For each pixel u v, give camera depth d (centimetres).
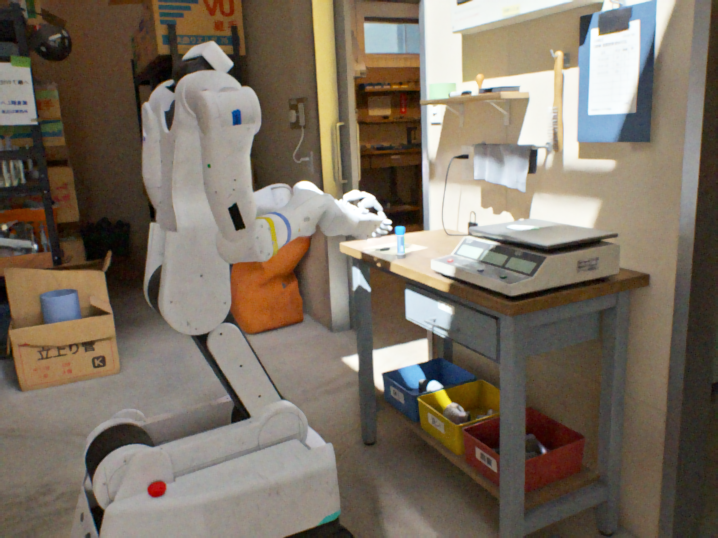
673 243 147.1
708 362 152.6
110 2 394.5
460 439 179.7
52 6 556.5
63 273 307.6
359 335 215.7
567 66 168.6
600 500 165.9
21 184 326.6
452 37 212.7
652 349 156.8
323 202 152.4
